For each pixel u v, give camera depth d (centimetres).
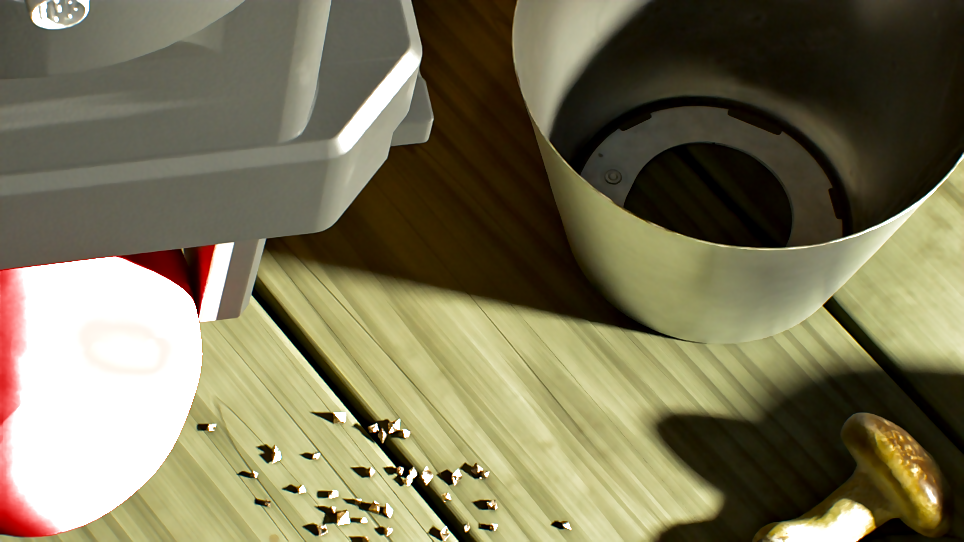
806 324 80.1
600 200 71.8
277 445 76.8
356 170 41.6
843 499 75.2
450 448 77.1
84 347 44.6
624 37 81.3
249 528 75.4
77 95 37.8
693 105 83.8
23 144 38.6
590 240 75.9
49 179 39.4
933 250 81.8
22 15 32.4
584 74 80.8
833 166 82.8
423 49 84.3
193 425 76.9
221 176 40.1
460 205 81.4
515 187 81.9
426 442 77.2
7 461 44.8
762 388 78.9
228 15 36.9
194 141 39.5
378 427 77.5
